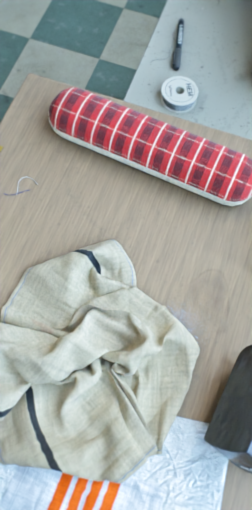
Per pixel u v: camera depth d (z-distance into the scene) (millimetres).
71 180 739
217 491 580
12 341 611
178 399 608
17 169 743
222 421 566
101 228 710
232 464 593
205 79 1010
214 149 697
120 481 573
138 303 663
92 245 685
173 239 708
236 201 701
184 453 595
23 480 576
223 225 720
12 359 595
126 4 2152
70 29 2081
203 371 635
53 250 694
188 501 575
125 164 754
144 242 704
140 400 607
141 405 607
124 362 599
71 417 599
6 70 1981
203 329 657
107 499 571
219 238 711
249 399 553
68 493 572
